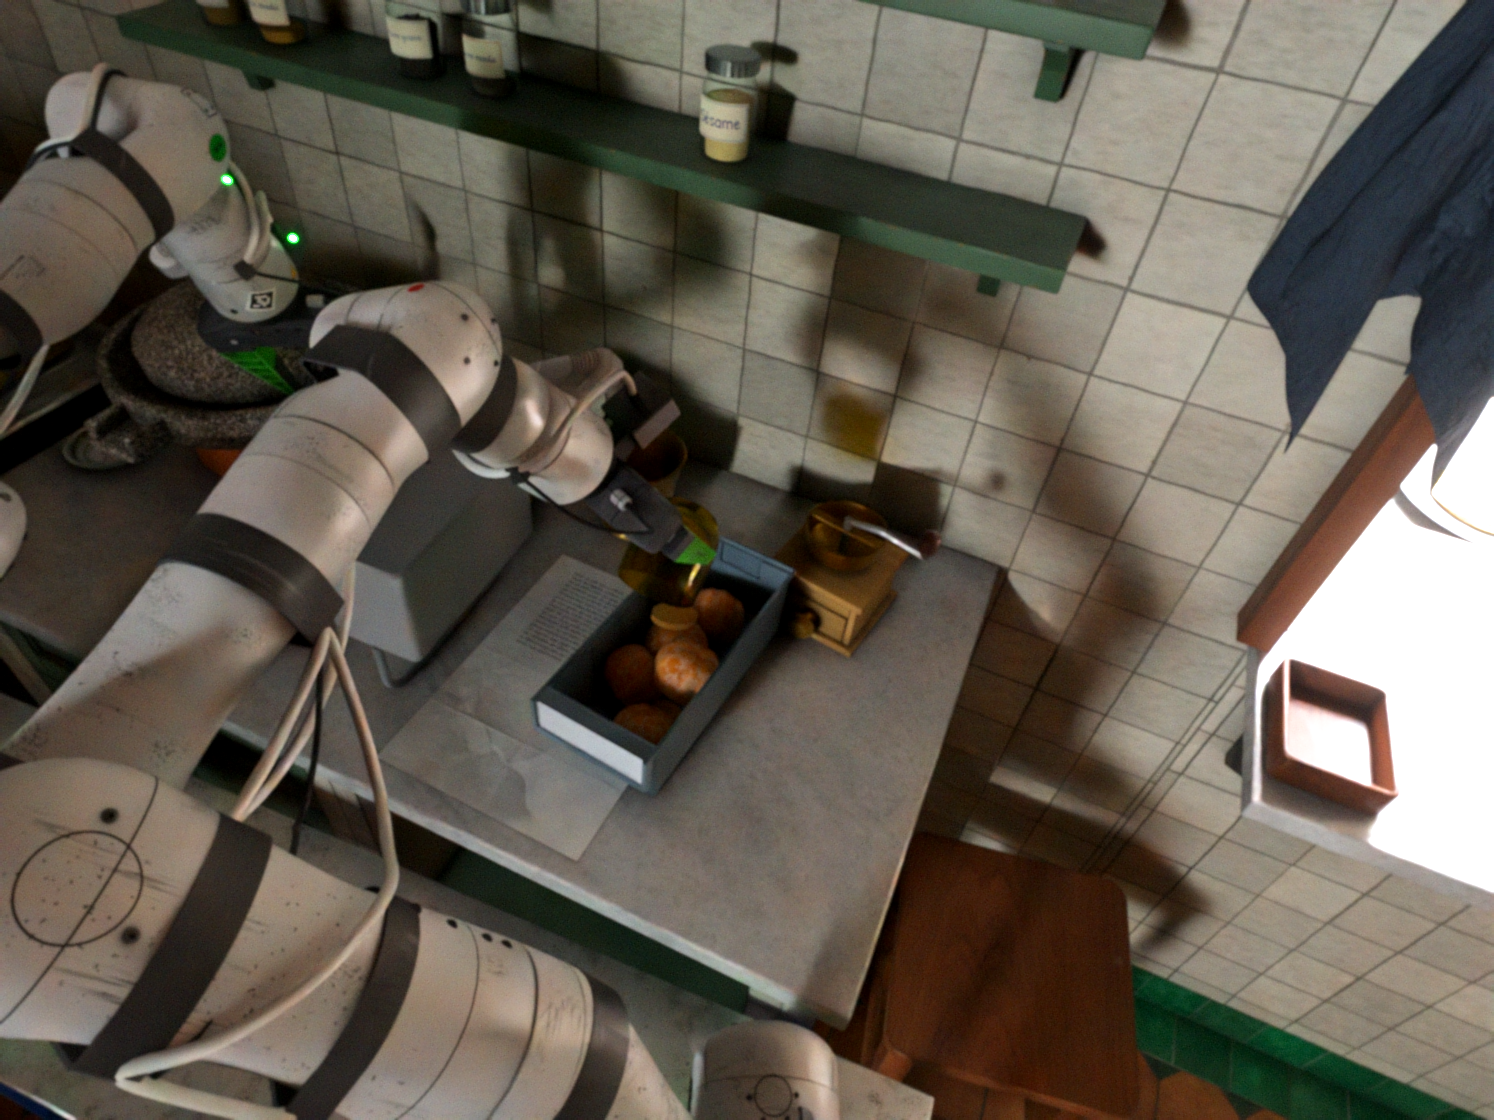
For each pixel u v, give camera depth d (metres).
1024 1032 1.165
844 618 1.034
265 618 0.412
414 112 0.958
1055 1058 1.147
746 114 0.855
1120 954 1.248
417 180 1.179
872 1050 1.455
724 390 1.193
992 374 1.023
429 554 0.846
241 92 1.205
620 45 0.957
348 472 0.436
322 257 1.340
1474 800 0.932
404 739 0.931
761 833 0.893
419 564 0.836
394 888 0.386
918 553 0.984
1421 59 0.652
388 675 0.934
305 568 0.417
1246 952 1.493
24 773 0.305
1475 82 0.614
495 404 0.556
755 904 0.841
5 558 0.476
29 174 0.550
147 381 1.092
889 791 0.938
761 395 1.173
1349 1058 1.563
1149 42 0.663
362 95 0.971
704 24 0.909
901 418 1.109
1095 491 1.064
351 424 0.445
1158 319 0.912
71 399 1.274
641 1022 0.861
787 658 1.051
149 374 1.062
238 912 0.334
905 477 1.163
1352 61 0.725
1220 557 1.053
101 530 1.099
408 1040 0.371
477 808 0.884
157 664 0.392
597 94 0.993
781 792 0.927
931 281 0.983
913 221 0.834
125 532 1.100
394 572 0.816
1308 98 0.751
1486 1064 1.428
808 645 1.067
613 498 0.677
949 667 1.062
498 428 0.565
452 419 0.495
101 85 0.584
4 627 1.129
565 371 0.667
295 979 0.344
